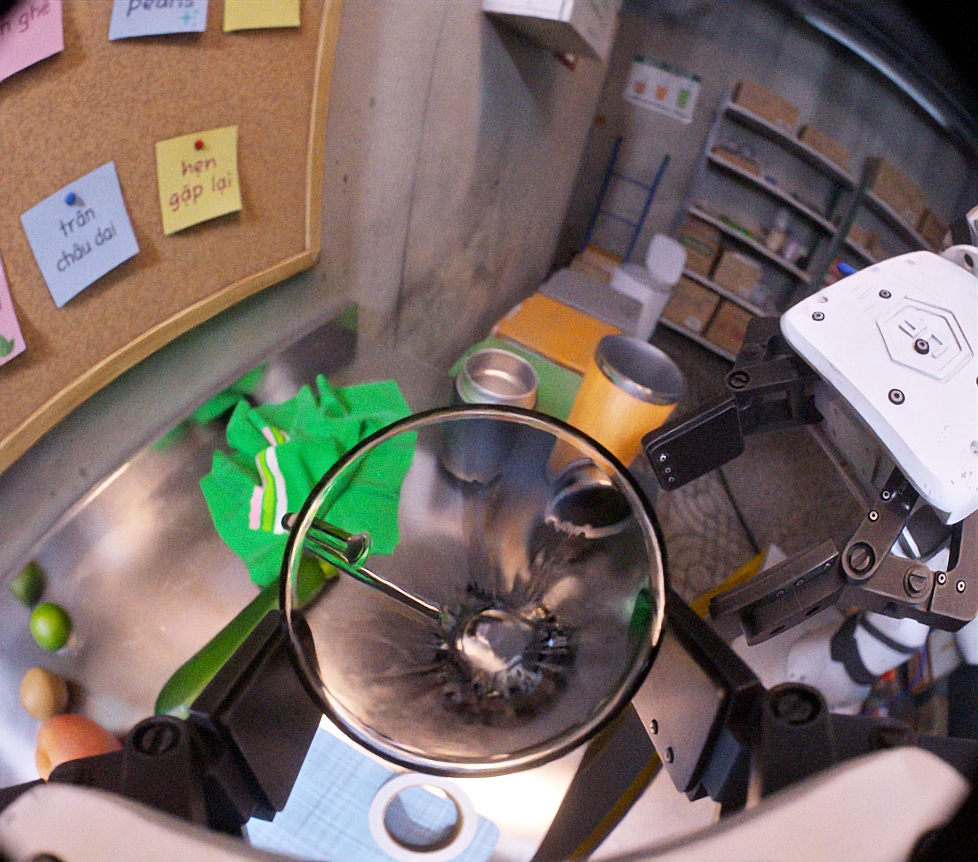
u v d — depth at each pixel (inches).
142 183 7.56
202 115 7.86
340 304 20.67
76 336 7.91
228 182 10.24
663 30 61.38
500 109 23.58
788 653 17.90
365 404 18.48
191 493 13.57
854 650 12.80
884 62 22.94
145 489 12.72
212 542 12.50
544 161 37.00
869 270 3.72
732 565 53.74
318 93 10.81
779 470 52.07
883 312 3.23
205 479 13.96
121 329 9.40
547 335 43.02
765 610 3.28
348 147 14.68
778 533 51.24
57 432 8.59
